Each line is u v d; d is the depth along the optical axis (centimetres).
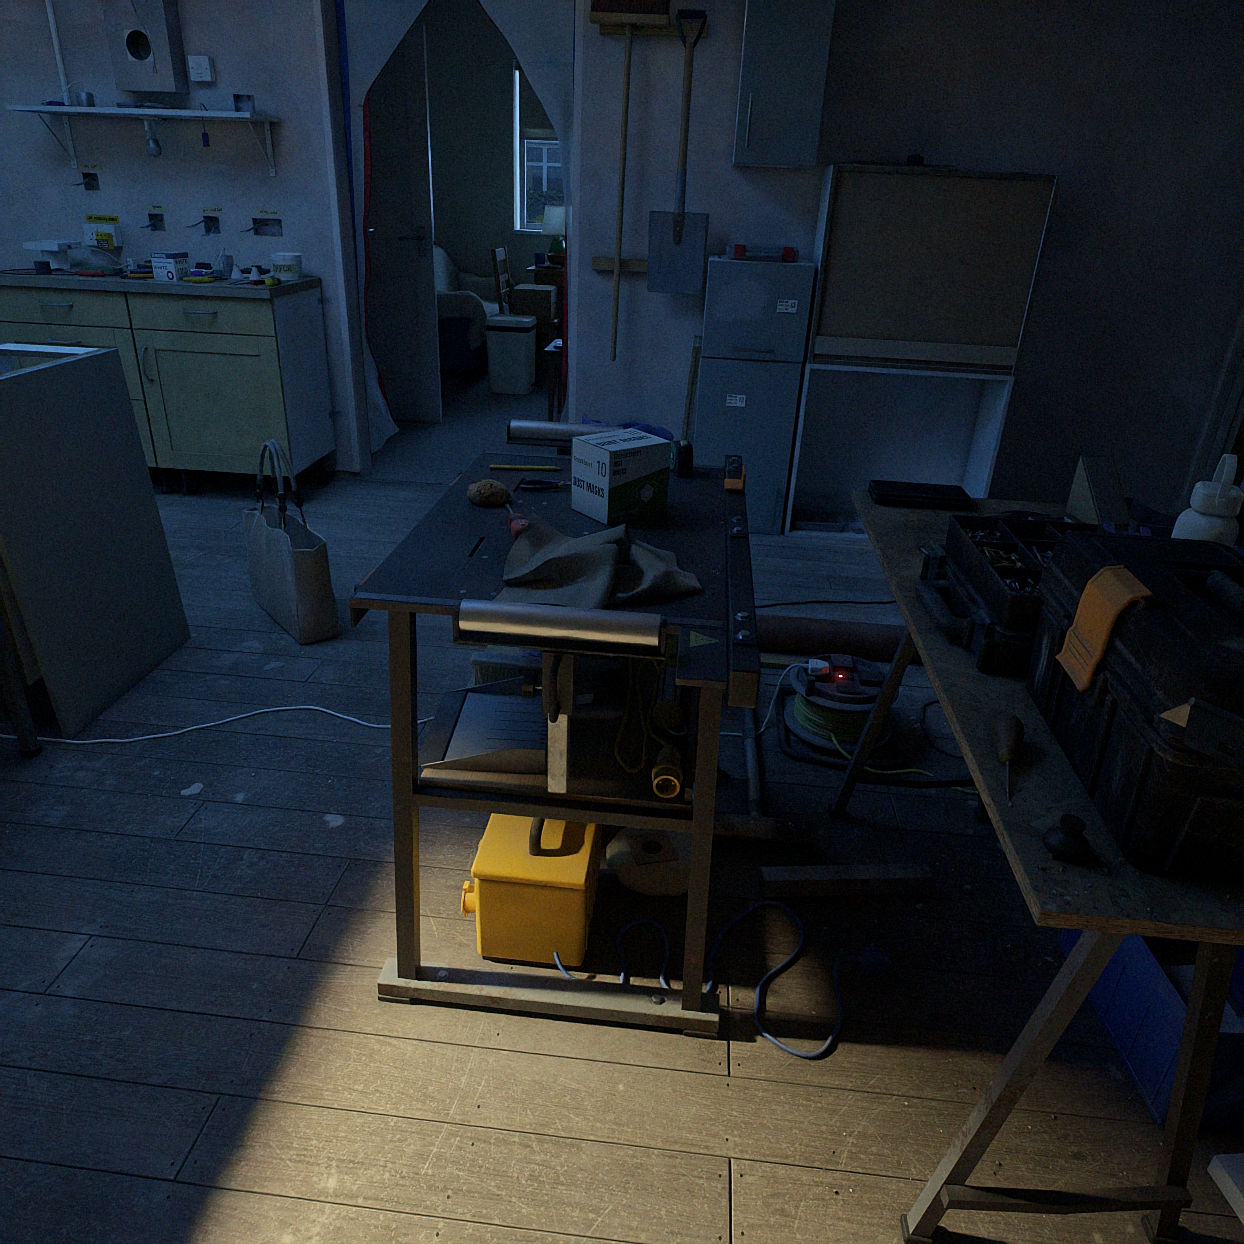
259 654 269.9
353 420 416.5
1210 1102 138.5
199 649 271.1
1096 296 362.5
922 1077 148.5
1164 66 327.0
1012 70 332.4
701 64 341.7
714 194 360.6
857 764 203.9
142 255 393.7
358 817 203.0
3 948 164.8
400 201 484.2
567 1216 126.0
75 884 180.3
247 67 357.6
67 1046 147.0
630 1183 130.6
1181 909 77.4
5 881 180.2
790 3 304.0
